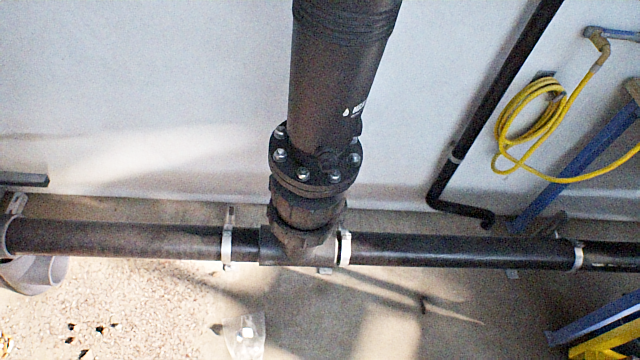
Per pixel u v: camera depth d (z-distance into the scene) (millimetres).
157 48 1161
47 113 1337
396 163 1605
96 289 1473
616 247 1420
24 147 1460
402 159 1588
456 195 1794
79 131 1407
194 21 1100
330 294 1584
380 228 1797
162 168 1579
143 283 1509
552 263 1379
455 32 1154
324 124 783
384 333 1520
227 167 1588
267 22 1110
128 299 1467
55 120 1363
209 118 1382
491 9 1102
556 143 1545
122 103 1316
